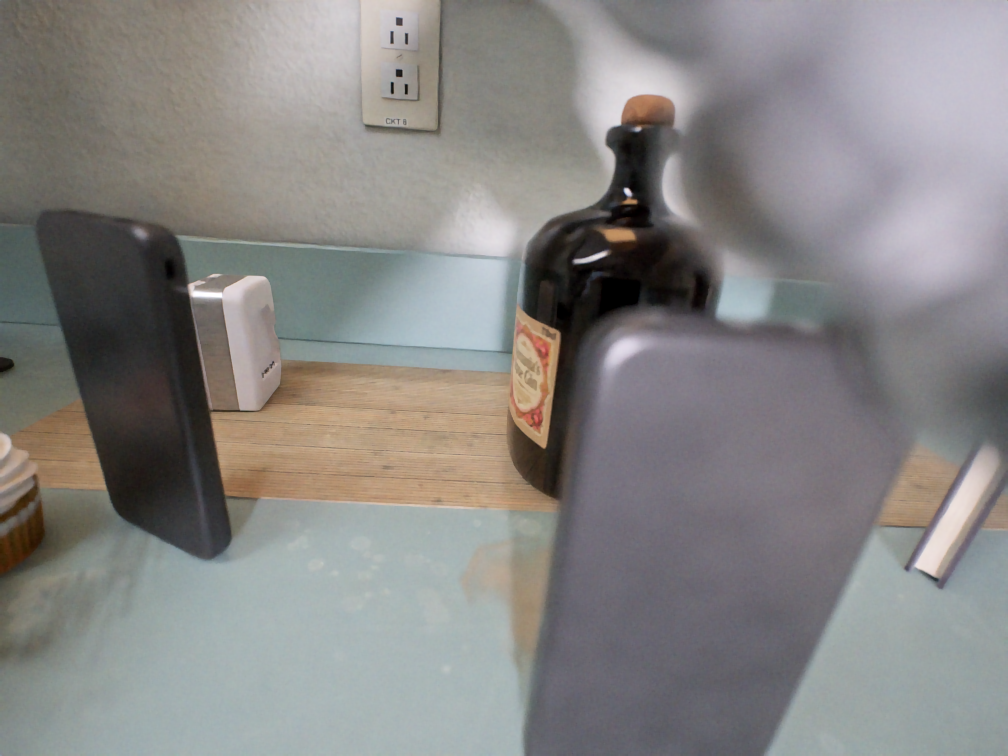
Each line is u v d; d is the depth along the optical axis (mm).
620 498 104
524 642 195
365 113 451
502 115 459
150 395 192
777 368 94
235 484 277
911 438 101
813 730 171
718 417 98
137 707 161
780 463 102
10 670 169
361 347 514
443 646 192
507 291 505
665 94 455
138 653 179
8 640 179
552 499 287
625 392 95
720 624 121
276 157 468
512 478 304
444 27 430
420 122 455
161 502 217
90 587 205
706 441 100
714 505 106
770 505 107
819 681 189
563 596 116
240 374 345
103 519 243
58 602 196
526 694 176
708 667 127
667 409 96
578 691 129
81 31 424
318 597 209
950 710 181
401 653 187
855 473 104
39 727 153
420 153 470
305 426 345
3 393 360
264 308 375
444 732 161
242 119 454
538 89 451
